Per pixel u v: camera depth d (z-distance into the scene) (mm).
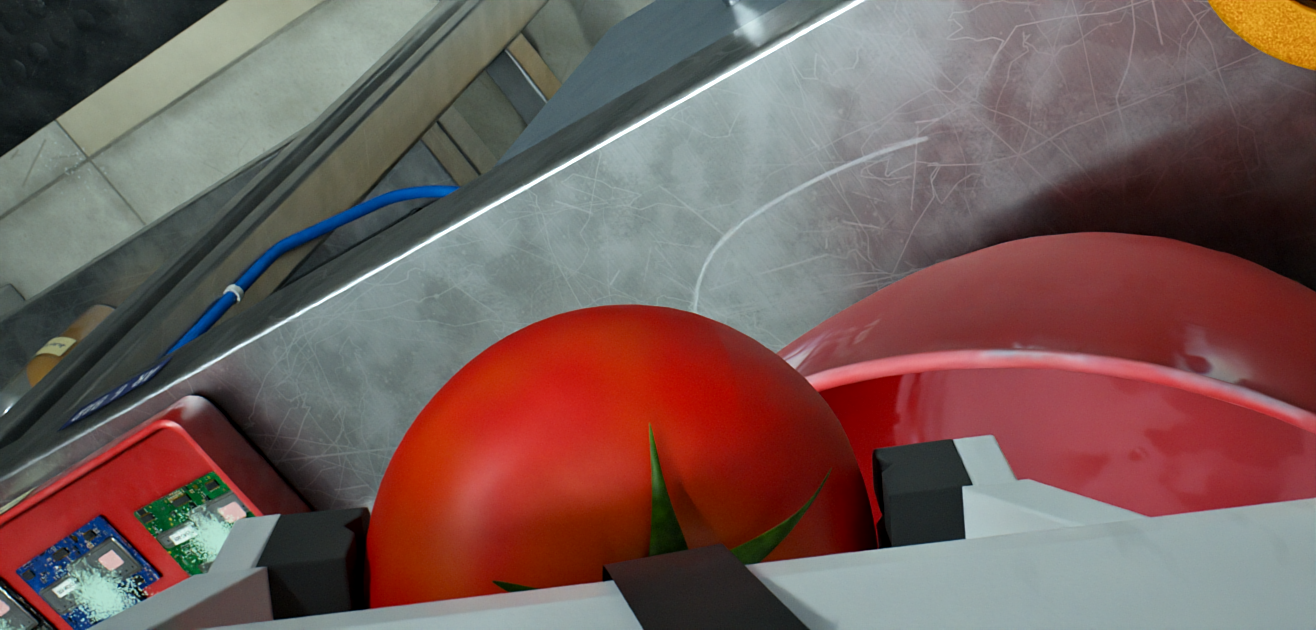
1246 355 402
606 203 588
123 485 699
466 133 1461
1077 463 578
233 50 1691
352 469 669
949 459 211
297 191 1146
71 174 1809
